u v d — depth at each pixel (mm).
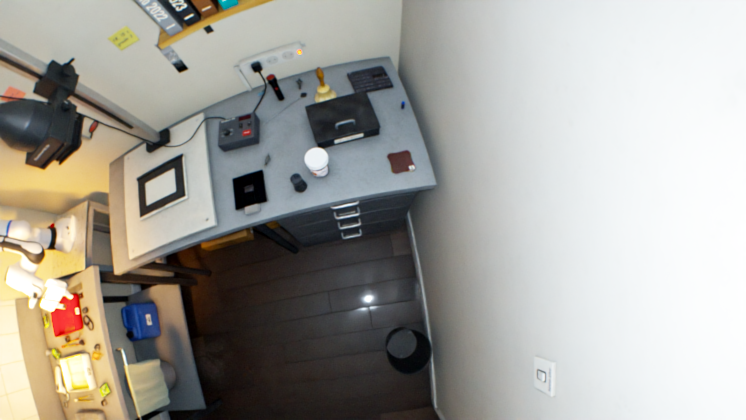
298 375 1809
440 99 565
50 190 974
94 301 1006
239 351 1874
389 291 1605
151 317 1654
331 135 756
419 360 1445
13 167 655
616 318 229
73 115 427
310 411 1831
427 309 1482
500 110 343
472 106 431
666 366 143
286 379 1831
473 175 566
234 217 919
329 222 1193
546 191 319
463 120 500
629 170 139
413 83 693
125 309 1488
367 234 1519
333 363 1747
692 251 88
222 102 852
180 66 605
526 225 411
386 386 1697
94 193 1207
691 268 94
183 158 890
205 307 1879
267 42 592
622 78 81
